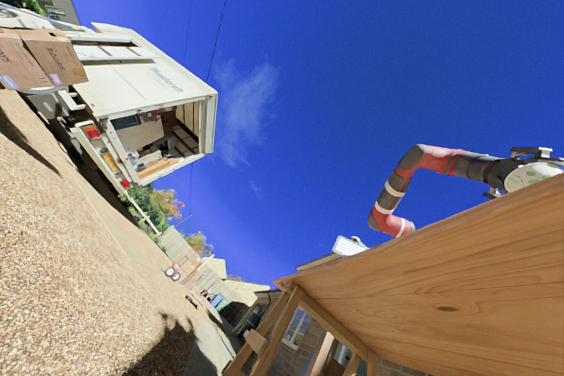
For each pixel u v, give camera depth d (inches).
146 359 27.65
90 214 64.99
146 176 158.17
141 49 149.54
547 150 10.12
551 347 8.86
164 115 193.07
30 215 27.66
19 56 30.59
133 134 125.95
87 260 36.20
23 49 30.49
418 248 11.69
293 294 27.78
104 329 24.31
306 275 25.72
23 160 39.98
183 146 203.98
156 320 45.61
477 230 8.63
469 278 10.27
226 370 23.40
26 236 23.22
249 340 24.51
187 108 199.59
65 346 16.48
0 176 26.72
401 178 22.83
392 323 18.89
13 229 21.70
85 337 19.91
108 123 96.24
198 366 43.33
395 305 16.74
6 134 39.86
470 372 14.93
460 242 9.56
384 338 22.16
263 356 19.60
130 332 30.06
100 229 63.41
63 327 18.12
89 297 27.32
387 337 21.49
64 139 147.69
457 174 17.67
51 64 35.17
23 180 33.42
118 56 123.78
